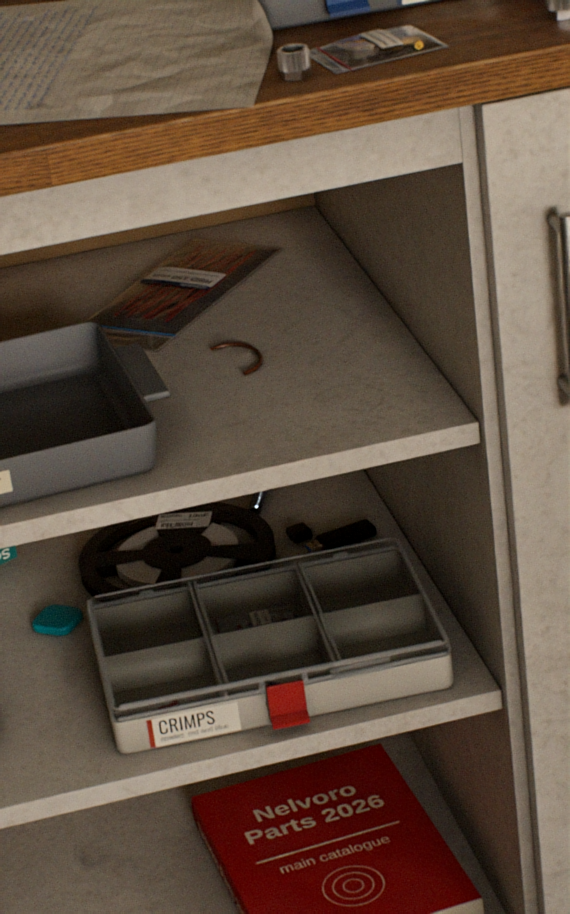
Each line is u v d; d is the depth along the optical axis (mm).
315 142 1575
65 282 2049
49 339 1856
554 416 1690
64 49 1681
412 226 1791
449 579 1926
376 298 1937
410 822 2064
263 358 1858
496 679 1837
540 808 1843
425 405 1749
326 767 2154
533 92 1567
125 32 1700
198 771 1790
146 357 1793
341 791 2117
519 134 1586
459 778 2055
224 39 1657
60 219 1556
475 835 2040
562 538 1737
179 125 1517
